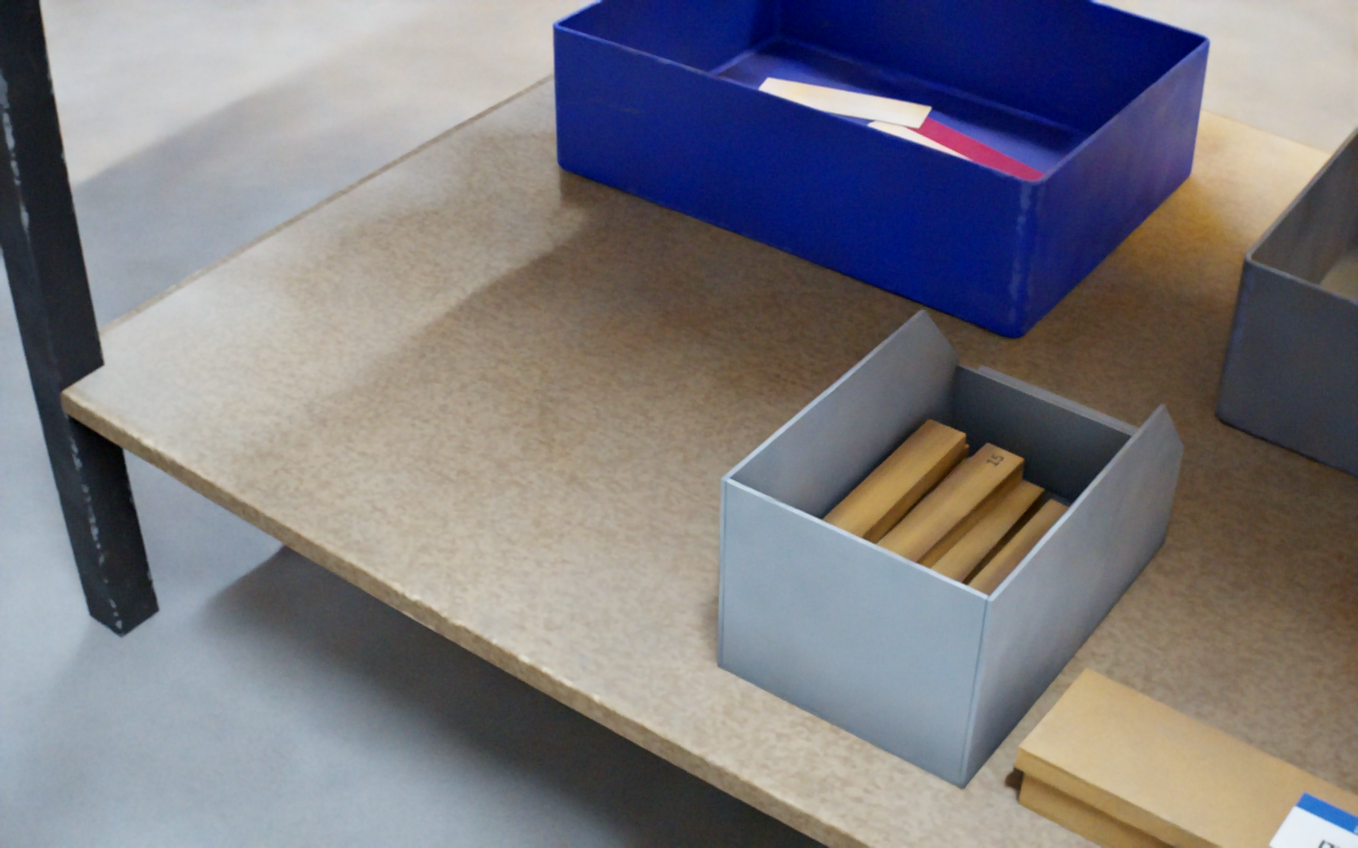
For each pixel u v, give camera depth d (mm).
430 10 2184
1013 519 1004
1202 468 1099
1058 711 874
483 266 1284
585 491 1082
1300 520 1058
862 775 899
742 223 1307
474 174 1392
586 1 2201
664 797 1178
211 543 1381
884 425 1019
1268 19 2202
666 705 940
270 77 2039
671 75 1279
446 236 1317
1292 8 2235
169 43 2125
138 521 1265
